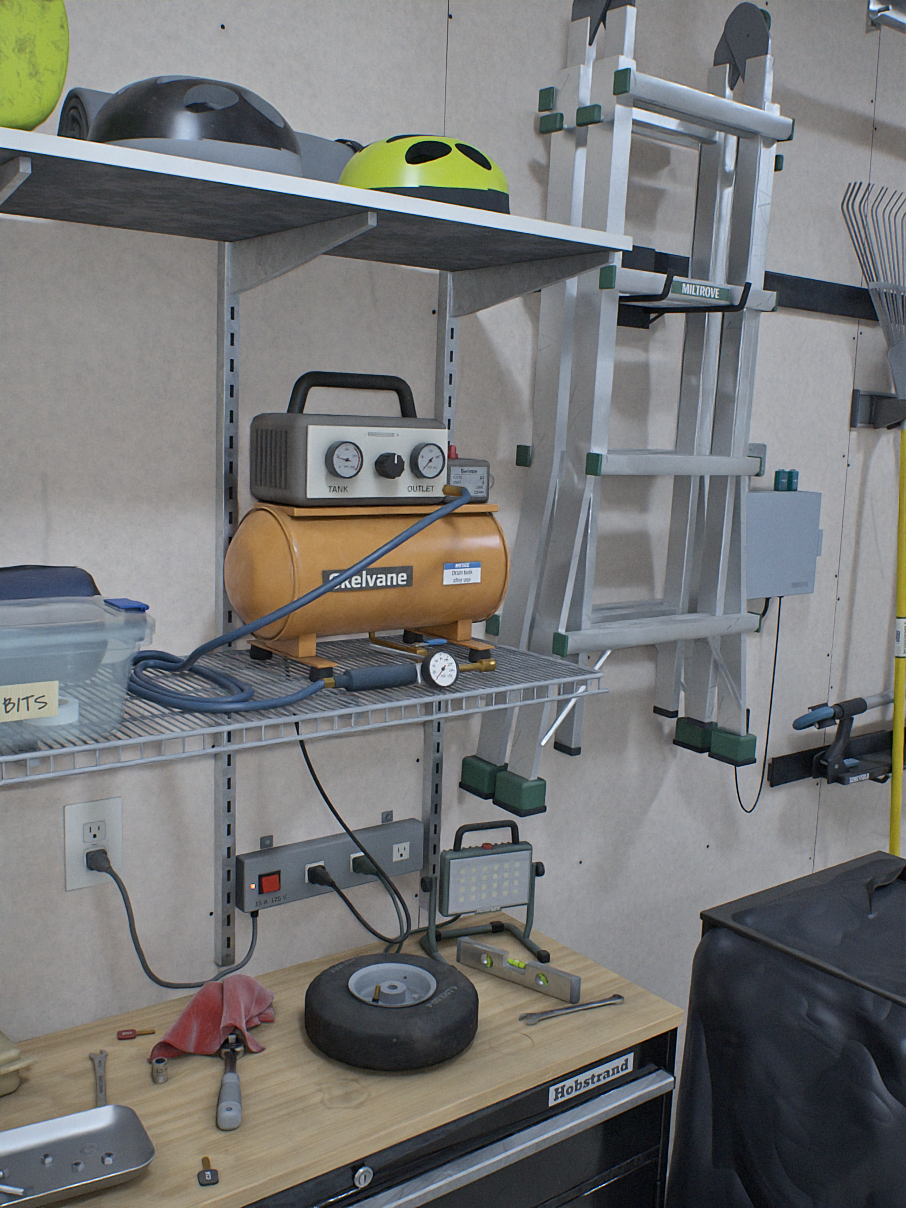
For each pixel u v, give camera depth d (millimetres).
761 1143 1891
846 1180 1755
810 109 2506
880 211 2708
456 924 2092
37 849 1689
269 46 1734
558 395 2018
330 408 1886
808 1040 1822
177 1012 1744
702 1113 2000
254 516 1626
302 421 1568
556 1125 1650
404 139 1491
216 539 1789
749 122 2020
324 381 1644
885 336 2669
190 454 1750
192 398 1739
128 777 1761
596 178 1911
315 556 1584
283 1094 1541
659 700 2379
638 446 2326
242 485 1809
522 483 2155
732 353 2177
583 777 2361
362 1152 1450
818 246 2586
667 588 2343
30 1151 1377
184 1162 1390
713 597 2250
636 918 2523
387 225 1517
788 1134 1833
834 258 2626
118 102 1272
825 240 2598
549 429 2041
